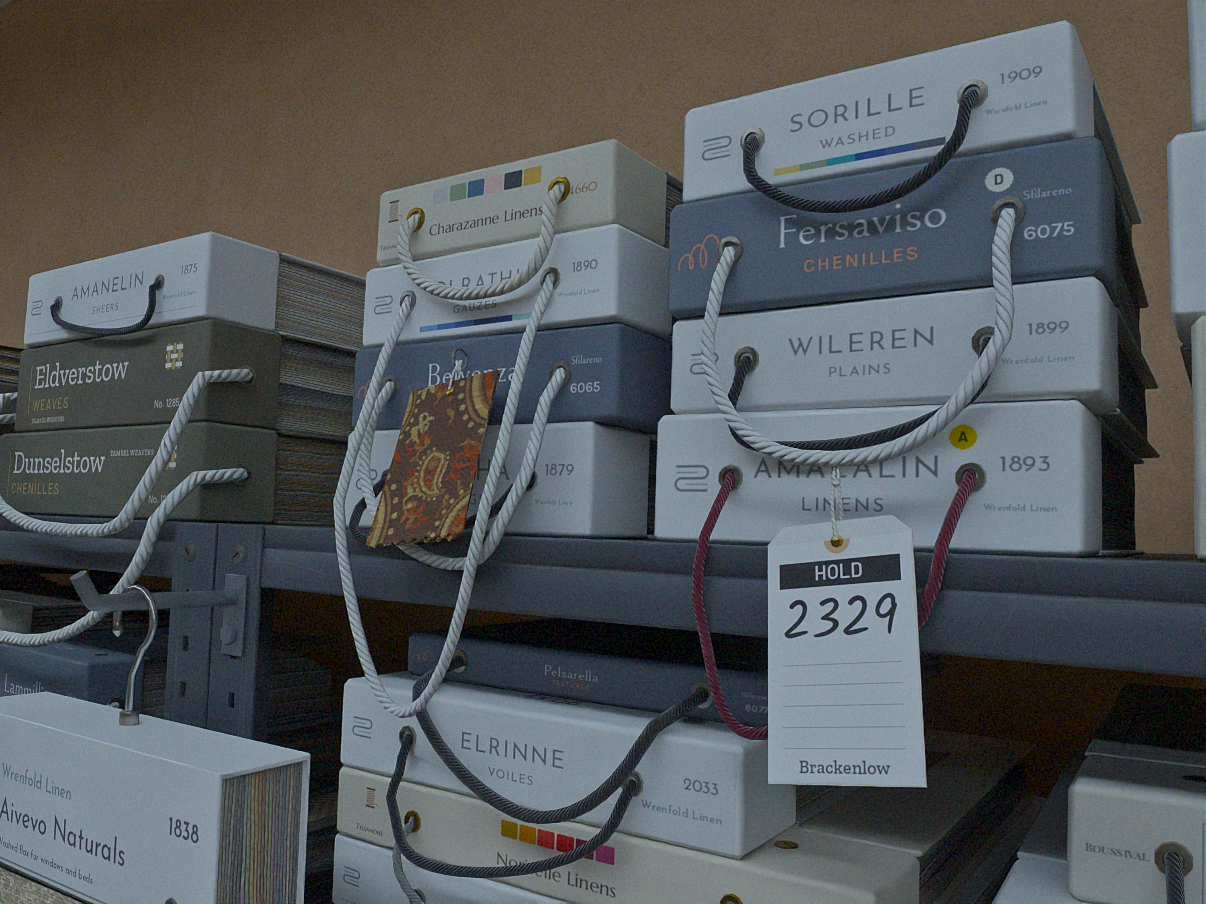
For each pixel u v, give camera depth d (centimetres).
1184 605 26.9
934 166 32.7
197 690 51.3
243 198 143.6
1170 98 75.7
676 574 36.1
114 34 170.3
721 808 36.1
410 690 45.6
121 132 165.5
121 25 169.2
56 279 68.1
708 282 38.2
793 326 36.4
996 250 31.3
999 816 51.5
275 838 39.4
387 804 43.6
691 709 39.4
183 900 37.4
